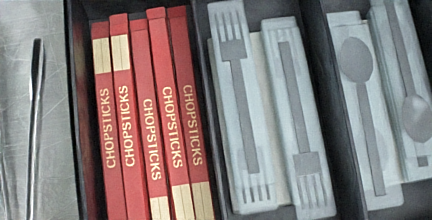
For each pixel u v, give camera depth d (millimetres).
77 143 540
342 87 552
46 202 626
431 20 600
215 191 623
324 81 608
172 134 604
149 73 630
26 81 667
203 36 674
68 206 624
